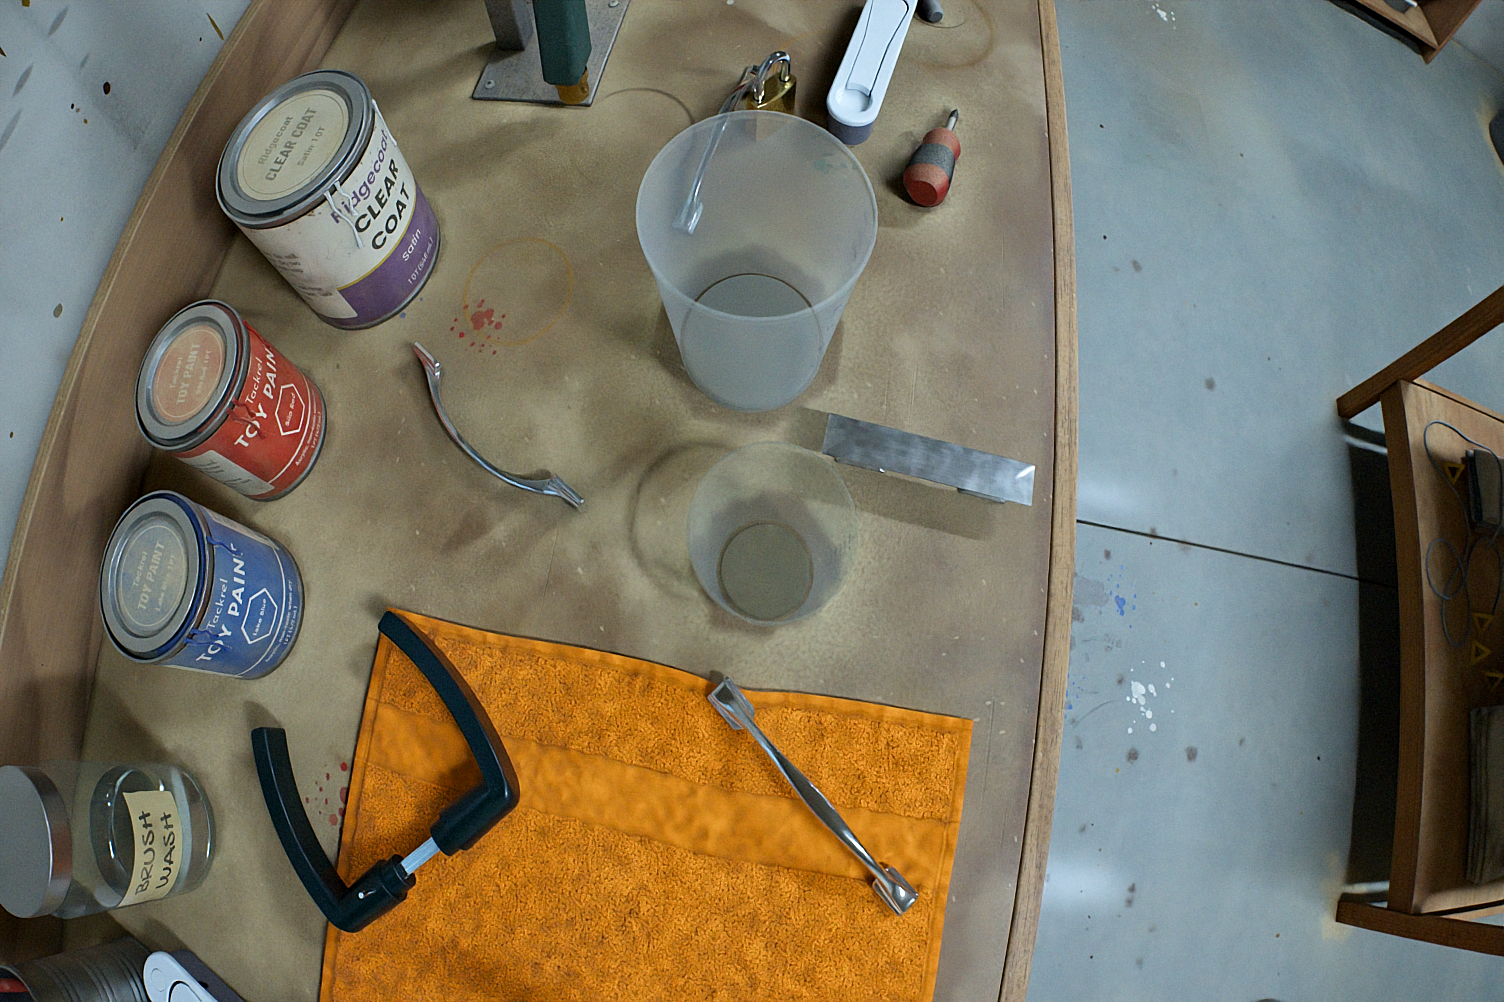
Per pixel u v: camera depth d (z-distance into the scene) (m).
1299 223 1.581
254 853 0.353
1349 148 1.681
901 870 0.358
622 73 0.503
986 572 0.406
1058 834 1.191
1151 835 1.186
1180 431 1.405
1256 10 1.833
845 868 0.358
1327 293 1.523
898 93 0.501
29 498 0.316
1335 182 1.635
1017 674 0.390
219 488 0.413
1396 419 1.230
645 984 0.340
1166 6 1.794
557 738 0.374
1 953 0.265
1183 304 1.491
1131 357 1.449
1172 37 1.752
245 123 0.346
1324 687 1.256
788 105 0.474
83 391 0.346
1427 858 0.945
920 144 0.488
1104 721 1.246
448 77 0.505
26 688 0.312
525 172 0.477
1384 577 1.321
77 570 0.356
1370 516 1.361
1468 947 0.753
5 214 0.270
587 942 0.345
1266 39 1.792
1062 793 1.211
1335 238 1.576
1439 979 1.053
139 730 0.368
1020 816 0.369
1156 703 1.254
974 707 0.385
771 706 0.381
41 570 0.324
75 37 0.282
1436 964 1.065
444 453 0.421
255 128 0.349
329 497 0.412
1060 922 1.147
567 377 0.435
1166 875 1.164
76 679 0.357
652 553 0.407
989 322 0.449
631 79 0.501
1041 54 0.520
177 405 0.327
